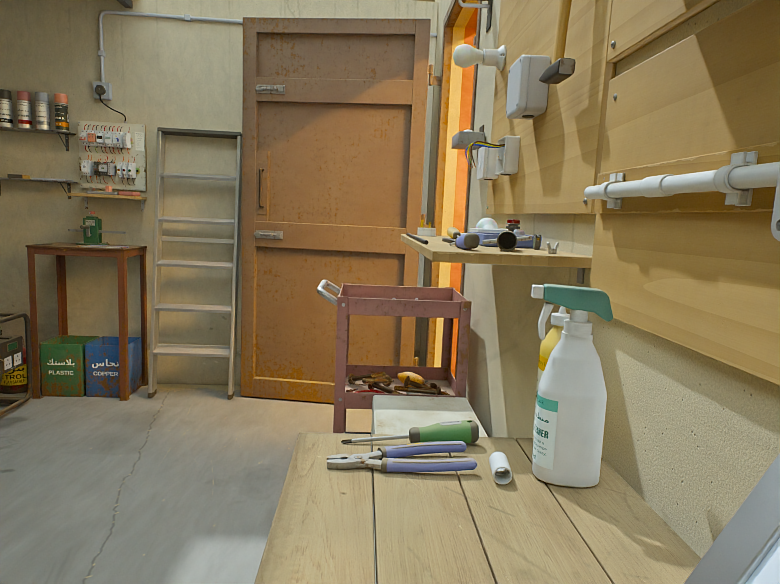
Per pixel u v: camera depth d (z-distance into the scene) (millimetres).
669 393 707
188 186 3365
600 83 908
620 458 831
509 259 928
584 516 662
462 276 2135
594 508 682
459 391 1834
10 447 2544
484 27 1937
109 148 3256
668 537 628
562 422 720
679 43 684
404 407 1642
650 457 748
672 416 699
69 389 3213
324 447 820
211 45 3264
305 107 3093
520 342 1359
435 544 591
